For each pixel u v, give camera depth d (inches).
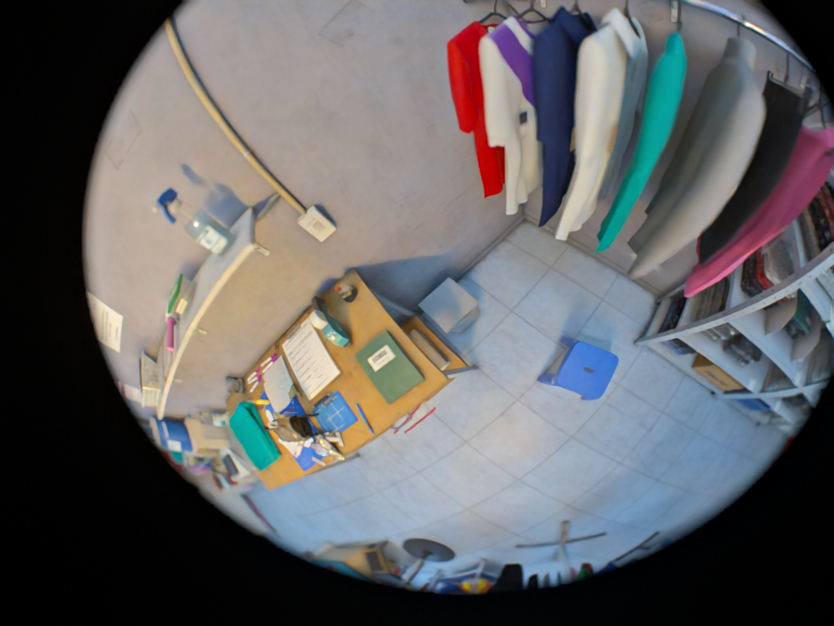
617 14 7.27
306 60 12.26
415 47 18.80
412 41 17.96
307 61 12.41
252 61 8.30
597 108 11.86
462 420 39.84
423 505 23.24
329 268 29.35
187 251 11.28
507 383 44.10
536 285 57.86
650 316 45.11
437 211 40.39
